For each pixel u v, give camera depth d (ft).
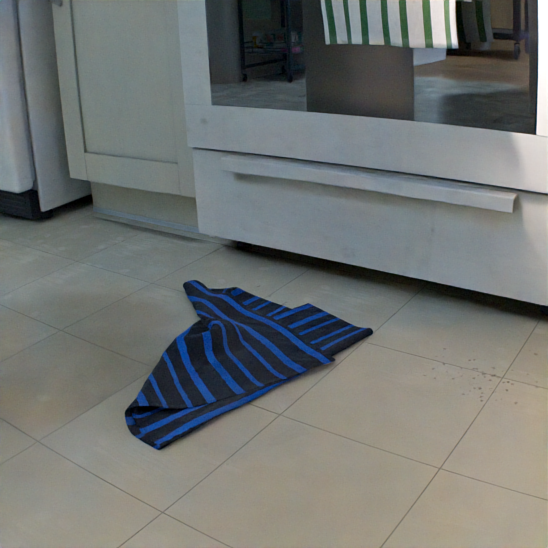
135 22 4.633
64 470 2.631
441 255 3.684
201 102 4.269
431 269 3.749
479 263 3.564
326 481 2.534
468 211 3.507
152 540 2.261
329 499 2.436
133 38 4.692
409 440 2.737
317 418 2.926
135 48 4.712
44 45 5.251
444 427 2.799
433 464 2.579
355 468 2.595
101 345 3.619
